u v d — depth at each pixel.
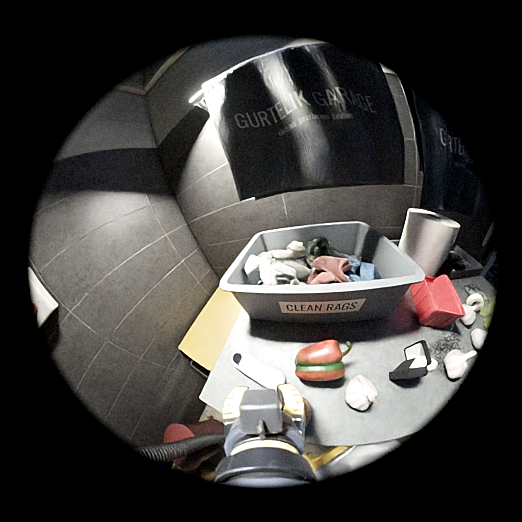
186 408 0.290
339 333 0.191
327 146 0.134
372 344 0.138
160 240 0.470
